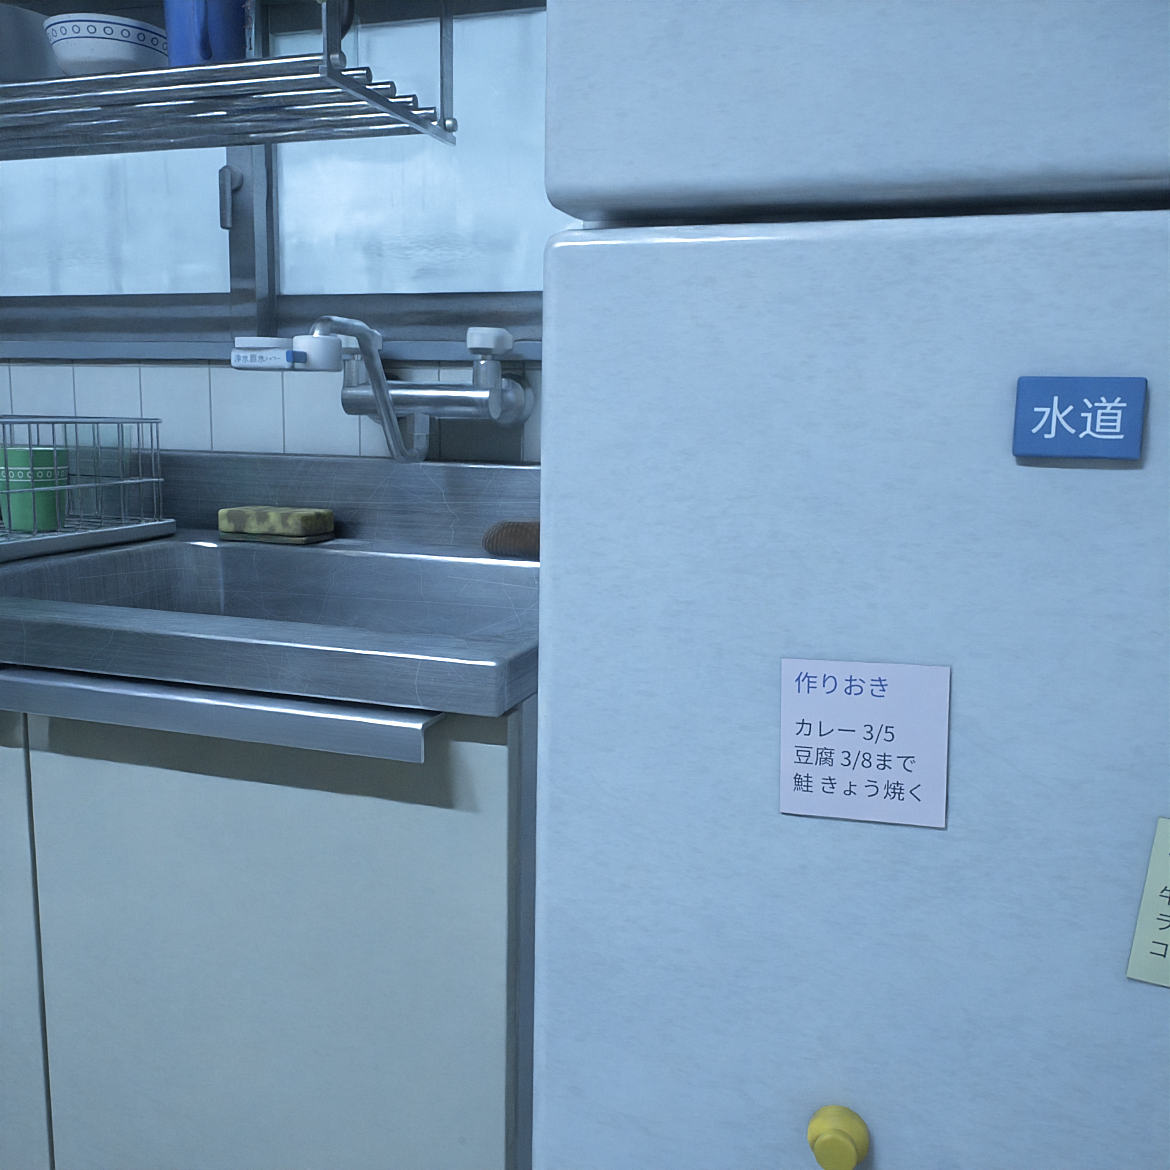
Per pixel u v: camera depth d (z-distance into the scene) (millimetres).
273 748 731
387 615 1152
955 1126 529
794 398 504
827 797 524
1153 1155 502
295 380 1285
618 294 523
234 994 771
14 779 806
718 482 521
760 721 531
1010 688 493
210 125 1161
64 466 1134
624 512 537
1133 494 466
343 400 1182
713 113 498
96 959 806
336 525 1273
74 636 742
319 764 722
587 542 545
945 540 493
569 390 537
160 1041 798
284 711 684
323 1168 768
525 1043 736
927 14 465
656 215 541
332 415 1277
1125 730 480
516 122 1277
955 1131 529
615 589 544
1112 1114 505
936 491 491
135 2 1349
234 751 742
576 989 582
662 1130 578
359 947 732
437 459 1243
